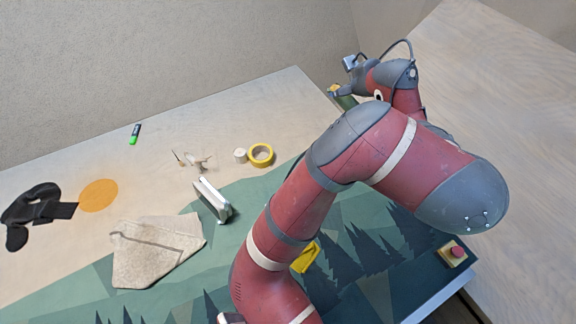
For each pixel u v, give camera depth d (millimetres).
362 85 708
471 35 1307
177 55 1726
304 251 861
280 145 1132
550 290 1009
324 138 321
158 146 1119
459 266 864
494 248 1124
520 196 1104
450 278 843
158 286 818
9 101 1450
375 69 649
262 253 428
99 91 1602
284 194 372
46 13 1437
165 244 869
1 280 819
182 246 877
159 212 954
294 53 2032
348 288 823
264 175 1047
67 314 771
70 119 1573
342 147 294
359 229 930
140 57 1649
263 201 985
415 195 292
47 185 997
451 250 822
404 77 589
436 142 285
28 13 1408
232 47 1848
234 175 1045
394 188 297
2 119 1453
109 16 1547
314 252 879
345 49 2195
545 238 1041
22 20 1405
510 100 1177
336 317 779
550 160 1070
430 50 1405
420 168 277
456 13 1362
